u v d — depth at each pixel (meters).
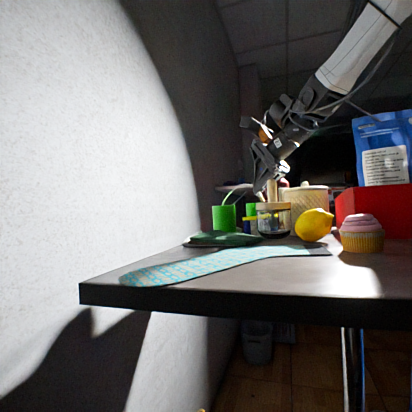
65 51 0.489
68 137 0.487
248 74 2.580
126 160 0.667
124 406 0.595
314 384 1.315
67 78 0.491
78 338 0.480
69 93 0.495
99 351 0.530
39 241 0.417
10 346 0.360
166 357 0.808
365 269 0.259
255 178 0.611
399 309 0.177
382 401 1.154
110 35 0.628
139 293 0.245
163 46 0.924
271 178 0.556
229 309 0.217
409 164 0.440
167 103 0.930
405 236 0.438
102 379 0.533
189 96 1.163
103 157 0.581
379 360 1.472
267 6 1.826
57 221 0.453
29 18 0.416
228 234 0.531
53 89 0.459
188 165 1.100
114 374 0.570
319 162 9.073
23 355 0.377
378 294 0.188
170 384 0.822
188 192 1.081
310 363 1.496
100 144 0.574
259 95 2.680
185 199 1.045
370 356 1.519
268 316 0.207
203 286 0.235
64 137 0.478
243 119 0.582
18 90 0.395
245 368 1.488
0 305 0.352
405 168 0.443
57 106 0.466
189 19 1.227
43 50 0.442
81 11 0.535
